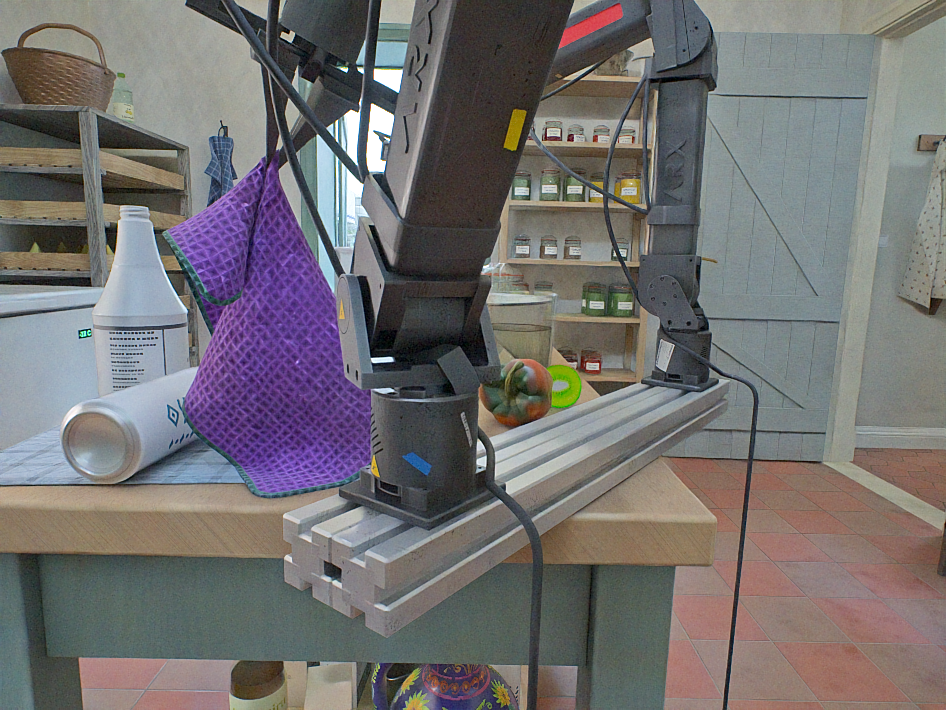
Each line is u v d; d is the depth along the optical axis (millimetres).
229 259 432
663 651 466
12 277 2536
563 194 3069
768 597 1803
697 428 646
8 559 448
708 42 620
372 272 310
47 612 477
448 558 321
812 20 3031
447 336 334
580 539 429
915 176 3159
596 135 3010
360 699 1064
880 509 2498
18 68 2284
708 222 2906
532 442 457
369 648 485
